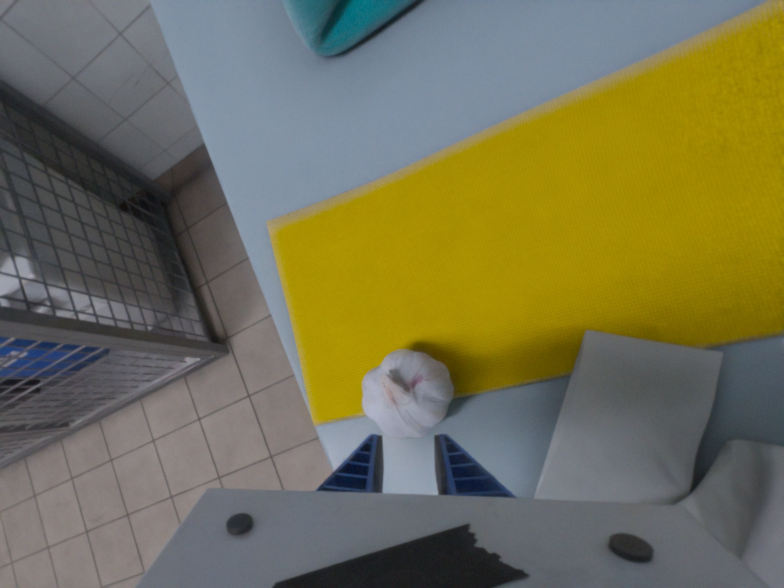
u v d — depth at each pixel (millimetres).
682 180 225
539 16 253
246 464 1345
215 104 331
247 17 322
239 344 1363
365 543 90
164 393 1466
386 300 277
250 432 1342
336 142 295
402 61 280
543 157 246
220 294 1392
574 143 241
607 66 240
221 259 1393
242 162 321
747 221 216
